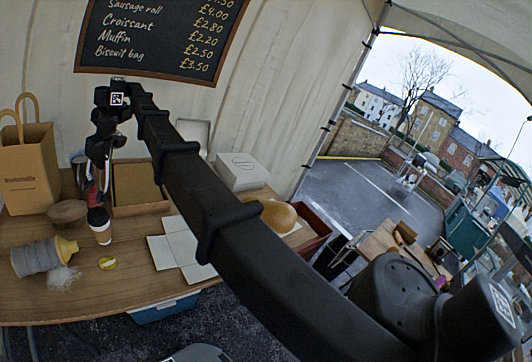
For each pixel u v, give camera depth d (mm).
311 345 97
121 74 504
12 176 190
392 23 1143
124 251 410
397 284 160
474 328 66
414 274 182
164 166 197
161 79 679
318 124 1575
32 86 279
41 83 307
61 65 343
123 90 327
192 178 177
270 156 1435
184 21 538
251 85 968
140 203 516
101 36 373
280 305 108
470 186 4164
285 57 977
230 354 781
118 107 353
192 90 804
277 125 1276
